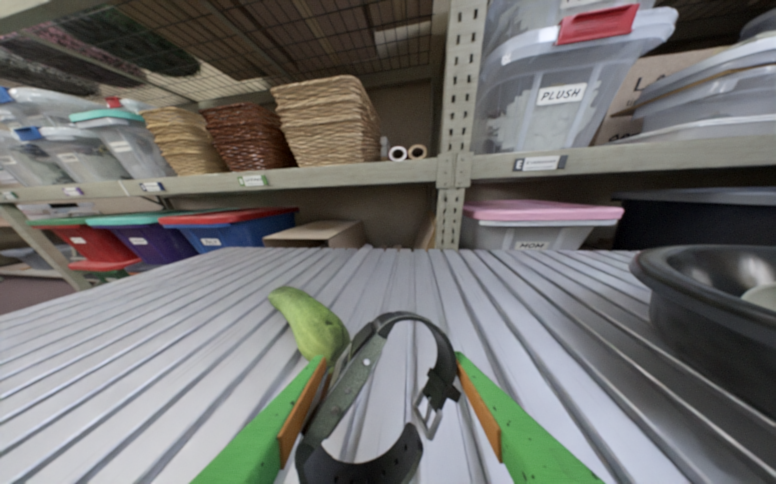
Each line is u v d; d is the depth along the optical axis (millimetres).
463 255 420
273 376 157
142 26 755
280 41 817
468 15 424
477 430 117
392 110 1168
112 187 833
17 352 194
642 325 196
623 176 1054
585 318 209
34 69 939
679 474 96
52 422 134
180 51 874
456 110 504
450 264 375
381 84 1058
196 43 809
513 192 1255
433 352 174
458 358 78
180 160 744
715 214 549
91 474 108
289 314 200
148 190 802
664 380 141
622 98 637
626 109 599
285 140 766
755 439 108
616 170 502
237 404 137
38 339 212
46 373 169
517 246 690
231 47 838
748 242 498
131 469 106
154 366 171
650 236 711
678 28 799
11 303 1557
